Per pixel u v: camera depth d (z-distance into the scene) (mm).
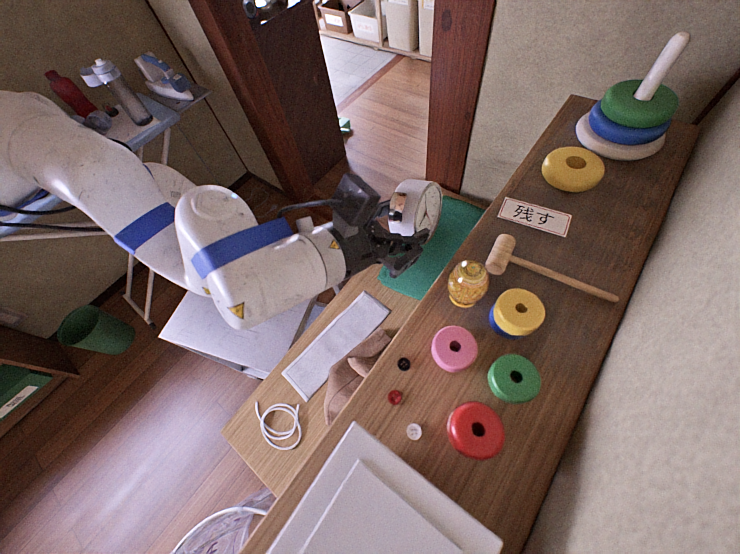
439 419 319
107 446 1373
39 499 1298
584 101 538
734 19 416
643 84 419
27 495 1311
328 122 1868
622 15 478
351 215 326
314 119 1768
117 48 1299
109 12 1230
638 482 186
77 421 1445
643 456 195
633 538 166
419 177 1972
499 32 597
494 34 605
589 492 225
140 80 1412
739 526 123
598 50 527
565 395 316
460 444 272
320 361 745
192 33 1271
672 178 436
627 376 268
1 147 311
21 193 343
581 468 253
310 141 1826
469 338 335
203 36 1238
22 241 1357
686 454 165
